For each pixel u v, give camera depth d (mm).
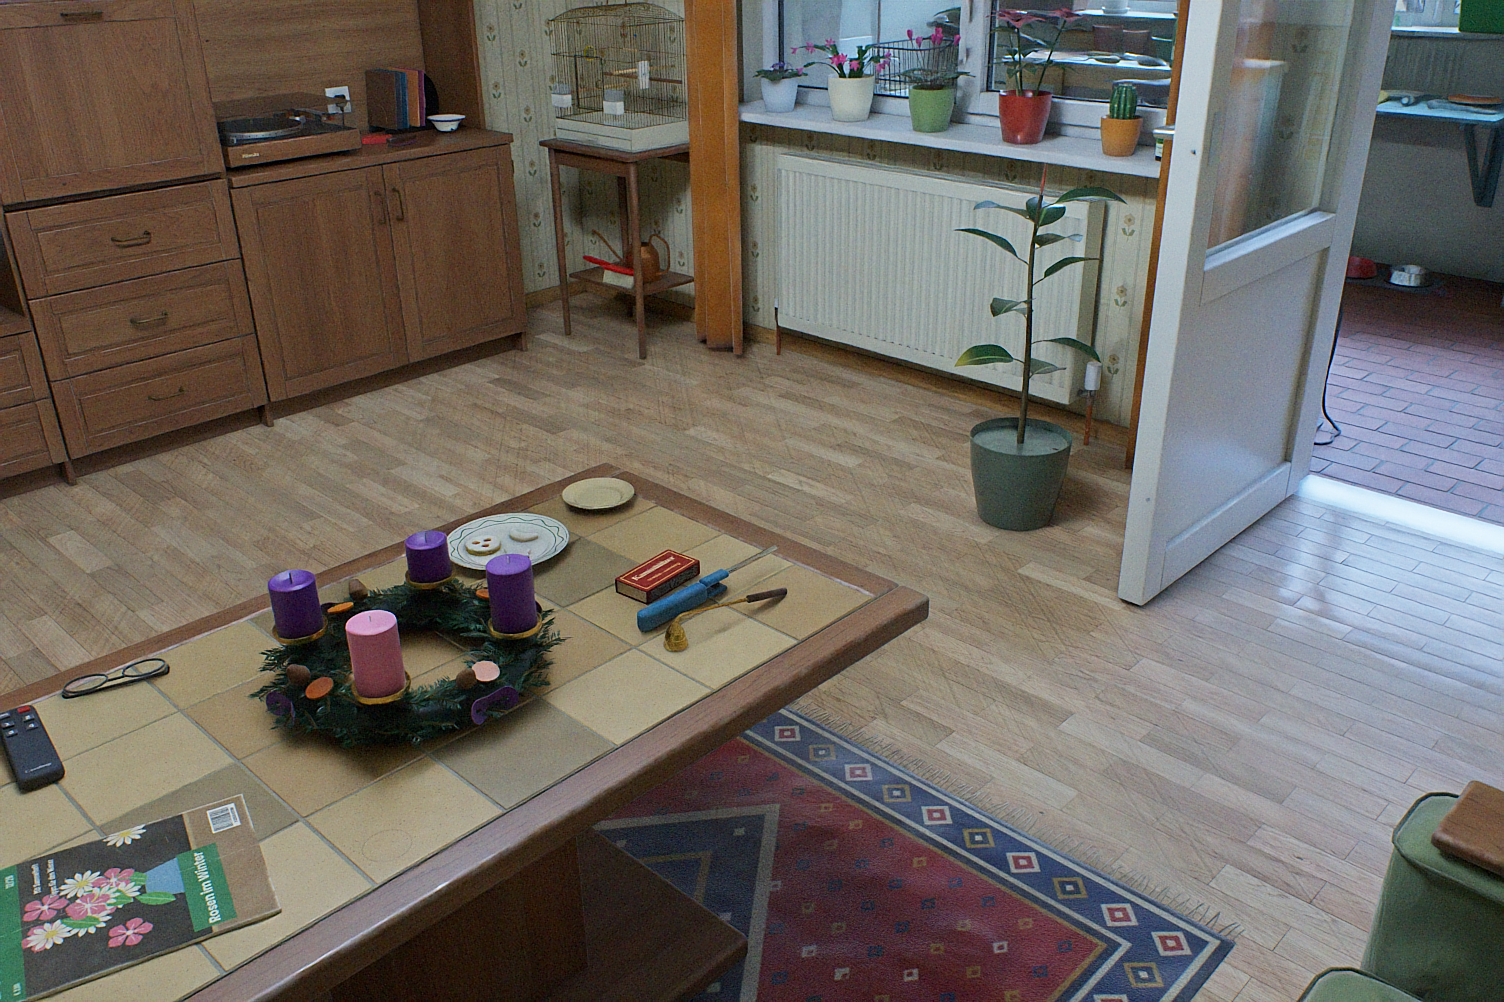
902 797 2312
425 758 1481
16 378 3420
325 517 3421
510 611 1566
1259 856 2165
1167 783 2346
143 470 3723
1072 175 3622
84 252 3452
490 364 4536
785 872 2138
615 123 4581
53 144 3324
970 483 3558
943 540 3245
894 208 3954
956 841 2202
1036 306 3708
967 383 4116
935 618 2894
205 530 3357
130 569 3165
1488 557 3121
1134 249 3561
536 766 1464
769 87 4143
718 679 1623
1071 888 2094
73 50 3294
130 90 3420
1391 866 1335
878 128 3872
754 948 1984
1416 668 2681
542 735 1519
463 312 4391
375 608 1705
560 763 1469
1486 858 1262
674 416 4053
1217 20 2366
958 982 1916
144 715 1568
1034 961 1952
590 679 1627
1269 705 2566
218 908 1257
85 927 1237
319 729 1511
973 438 3309
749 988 1911
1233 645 2773
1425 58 5222
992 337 3849
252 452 3834
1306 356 3236
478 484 3599
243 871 1305
